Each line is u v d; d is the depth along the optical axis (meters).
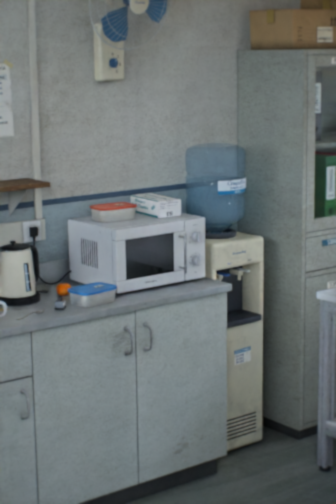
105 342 3.950
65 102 4.307
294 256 4.698
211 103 4.793
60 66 4.267
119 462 4.076
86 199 4.441
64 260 4.382
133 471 4.127
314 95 4.566
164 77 4.605
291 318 4.765
